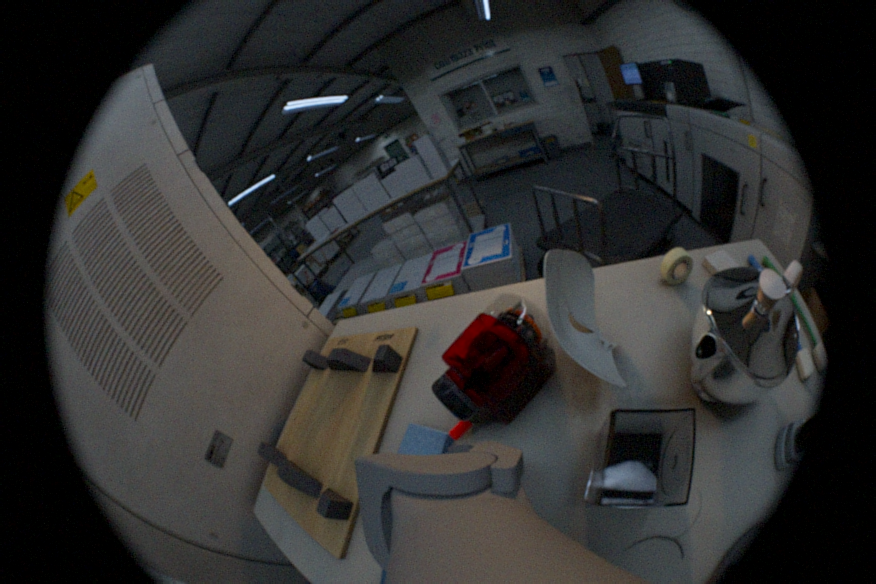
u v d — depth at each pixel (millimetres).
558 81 2401
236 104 1605
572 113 2804
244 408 368
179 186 243
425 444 247
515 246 1527
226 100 1334
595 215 1299
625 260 938
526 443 210
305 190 10179
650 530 70
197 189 295
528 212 2344
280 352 488
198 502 167
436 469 85
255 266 453
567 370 243
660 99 805
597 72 2163
